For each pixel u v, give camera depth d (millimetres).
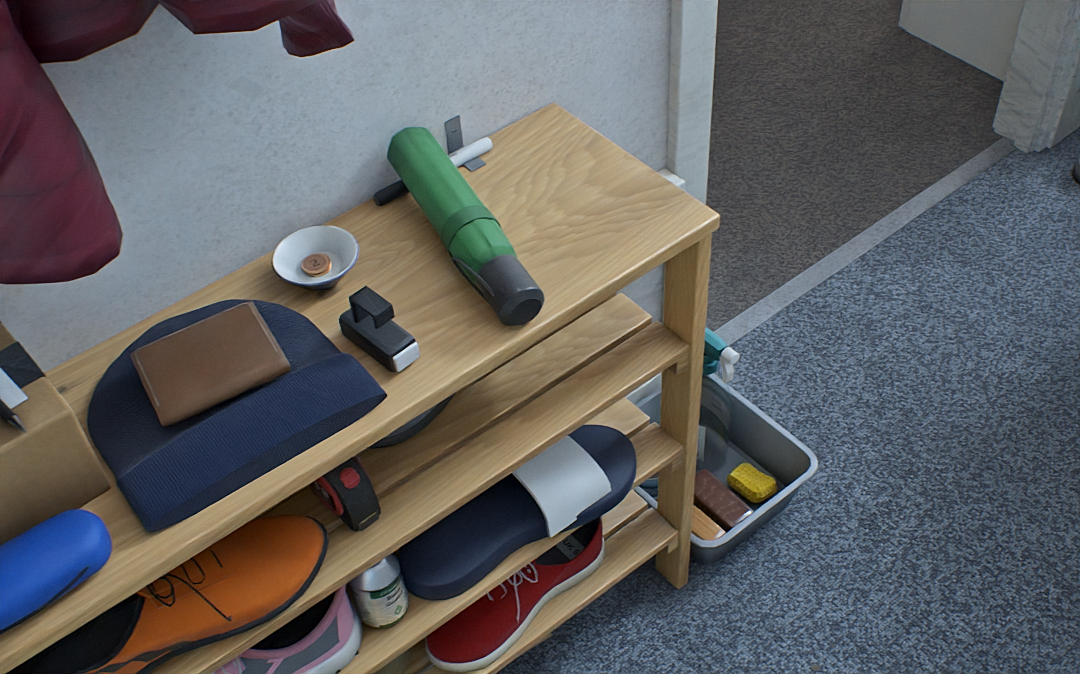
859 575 1634
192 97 1020
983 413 1808
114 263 1063
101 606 919
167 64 987
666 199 1187
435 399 1042
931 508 1700
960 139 2242
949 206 2119
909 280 2002
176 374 1007
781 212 2130
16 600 877
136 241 1065
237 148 1079
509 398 1250
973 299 1966
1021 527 1671
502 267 1067
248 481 978
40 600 889
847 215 2116
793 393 1853
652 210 1178
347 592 1302
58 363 1084
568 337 1304
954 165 2193
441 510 1162
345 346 1077
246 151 1087
